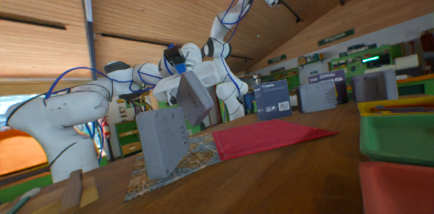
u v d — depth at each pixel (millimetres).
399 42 3656
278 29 4493
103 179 236
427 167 100
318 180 138
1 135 2235
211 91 6215
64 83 3102
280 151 219
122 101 3667
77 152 432
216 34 917
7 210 152
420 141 169
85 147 452
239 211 118
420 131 194
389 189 106
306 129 300
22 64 2470
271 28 4288
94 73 3030
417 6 3384
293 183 140
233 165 201
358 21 4117
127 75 702
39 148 2682
